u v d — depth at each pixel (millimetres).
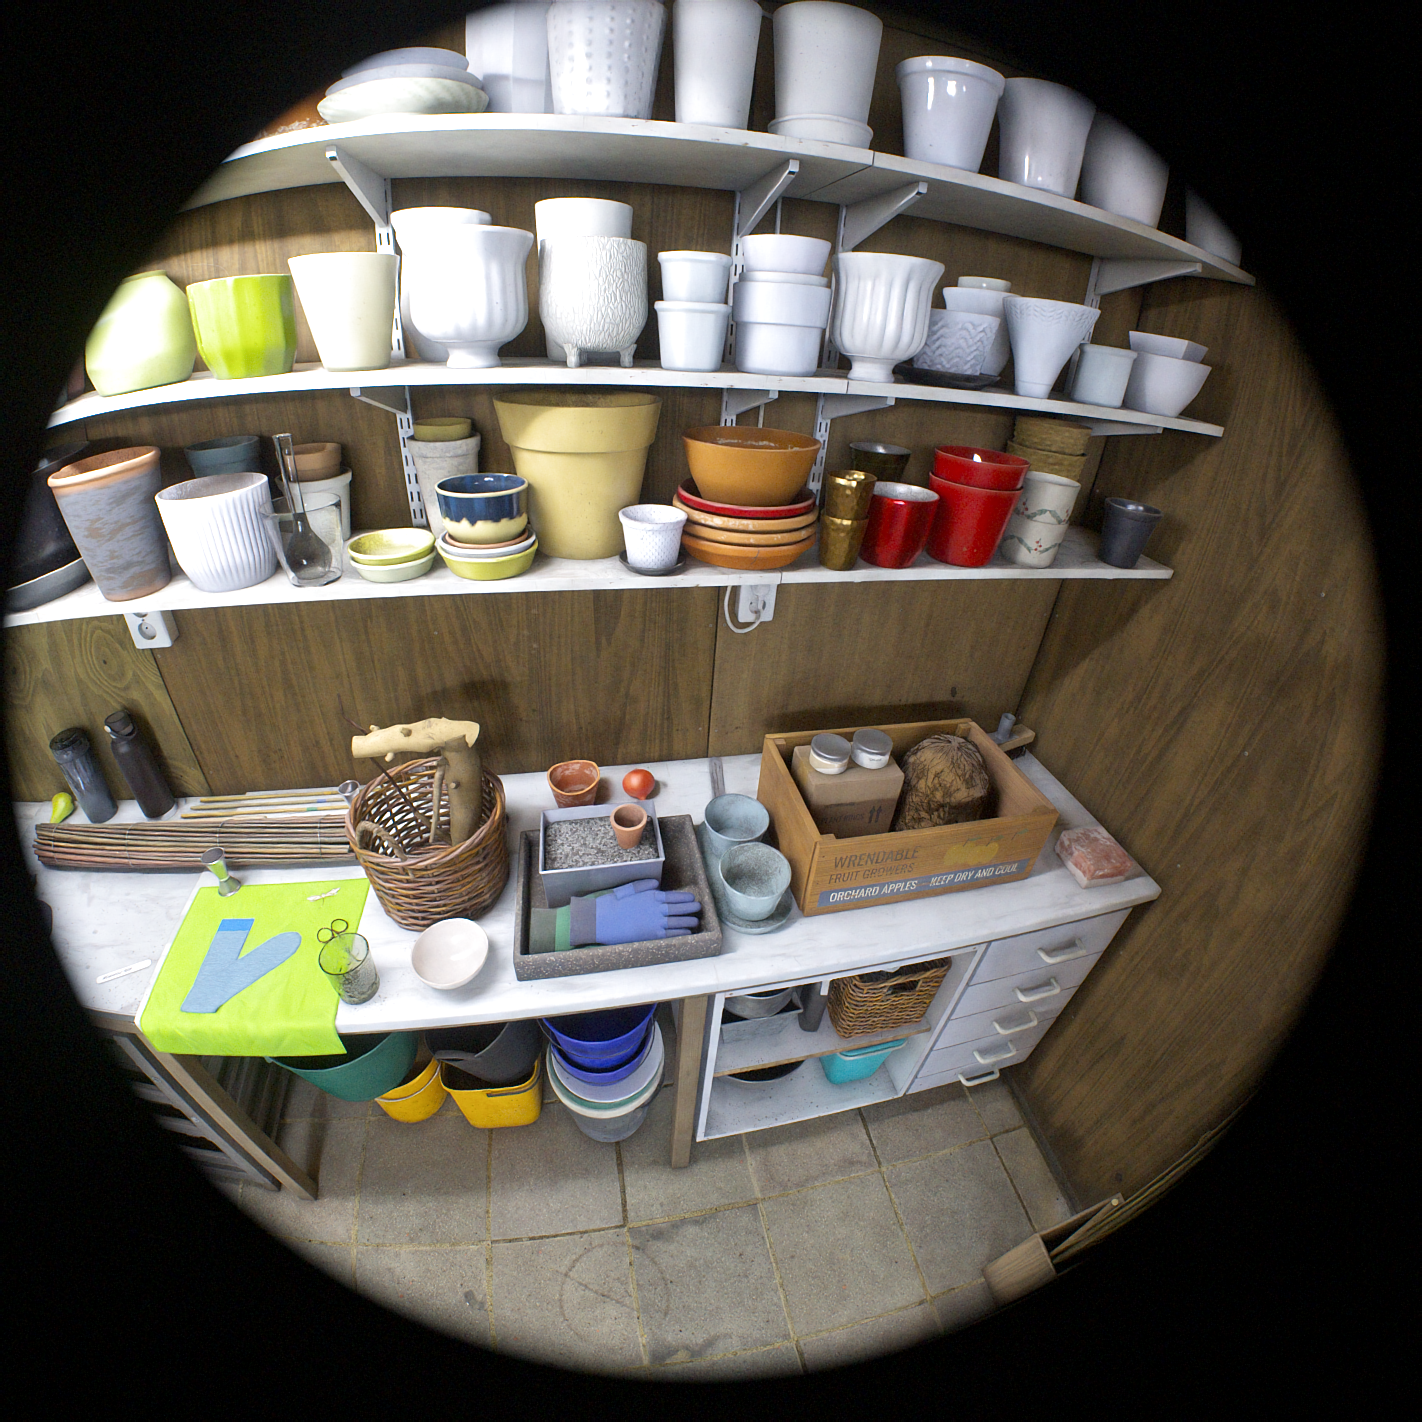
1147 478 1195
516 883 1167
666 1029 1863
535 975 985
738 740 1526
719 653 1383
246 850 1094
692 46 604
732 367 938
